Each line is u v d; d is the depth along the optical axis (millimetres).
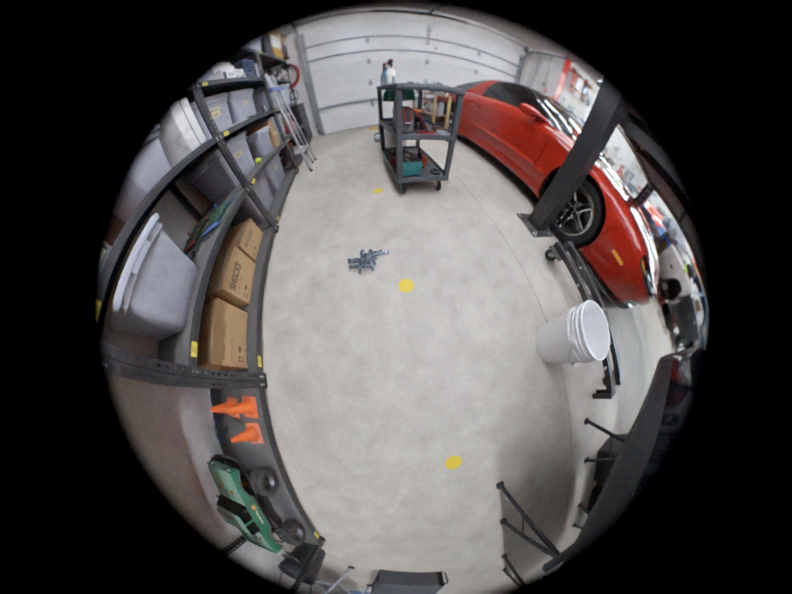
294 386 746
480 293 936
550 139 663
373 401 736
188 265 366
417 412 718
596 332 551
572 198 825
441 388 758
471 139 1592
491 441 644
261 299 881
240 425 567
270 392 722
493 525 387
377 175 1399
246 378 597
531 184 1127
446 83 1510
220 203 658
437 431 681
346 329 862
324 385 757
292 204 1279
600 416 580
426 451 643
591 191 595
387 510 496
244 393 643
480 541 325
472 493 525
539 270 1008
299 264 1013
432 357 813
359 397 742
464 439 659
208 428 467
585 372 730
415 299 921
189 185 426
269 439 567
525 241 1105
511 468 565
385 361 806
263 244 1013
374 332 857
